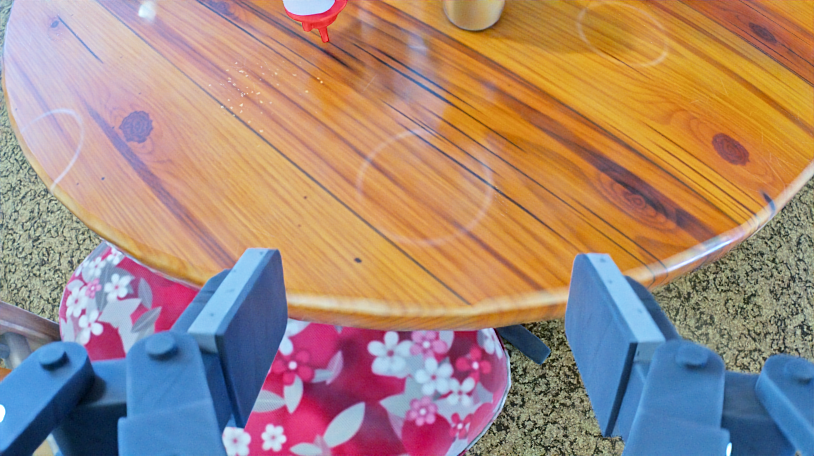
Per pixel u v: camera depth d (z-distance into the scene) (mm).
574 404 1205
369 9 361
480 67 328
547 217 275
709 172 284
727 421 67
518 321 276
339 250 272
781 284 1305
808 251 1346
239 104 324
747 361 1212
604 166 289
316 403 481
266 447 463
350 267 267
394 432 468
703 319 1279
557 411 1200
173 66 346
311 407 480
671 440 51
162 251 277
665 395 65
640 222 271
